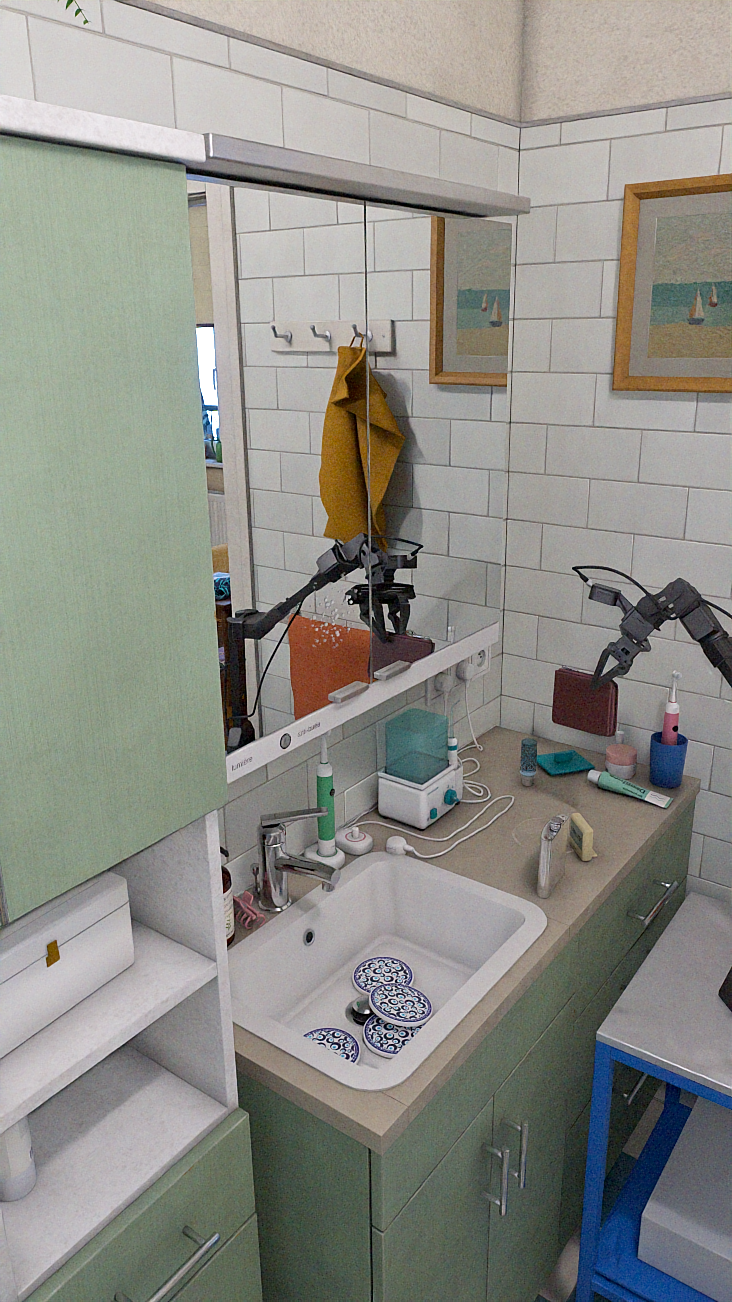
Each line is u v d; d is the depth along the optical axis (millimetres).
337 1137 1151
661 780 1894
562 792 1886
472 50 1657
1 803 787
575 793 1882
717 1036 1451
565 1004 1533
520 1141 1380
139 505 846
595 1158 1533
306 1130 1186
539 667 2123
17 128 680
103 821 880
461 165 1693
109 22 1086
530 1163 1532
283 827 1484
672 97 1655
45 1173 1063
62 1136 1112
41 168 713
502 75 1745
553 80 1766
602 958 1645
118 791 888
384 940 1640
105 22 1082
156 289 818
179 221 825
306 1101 1161
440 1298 1331
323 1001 1495
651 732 2002
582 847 1635
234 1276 1190
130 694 878
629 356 1805
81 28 1062
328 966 1541
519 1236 1554
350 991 1517
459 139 1674
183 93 1186
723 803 1948
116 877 1050
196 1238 1079
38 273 727
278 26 1291
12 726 782
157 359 833
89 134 727
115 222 773
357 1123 1112
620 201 1753
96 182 752
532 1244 1616
